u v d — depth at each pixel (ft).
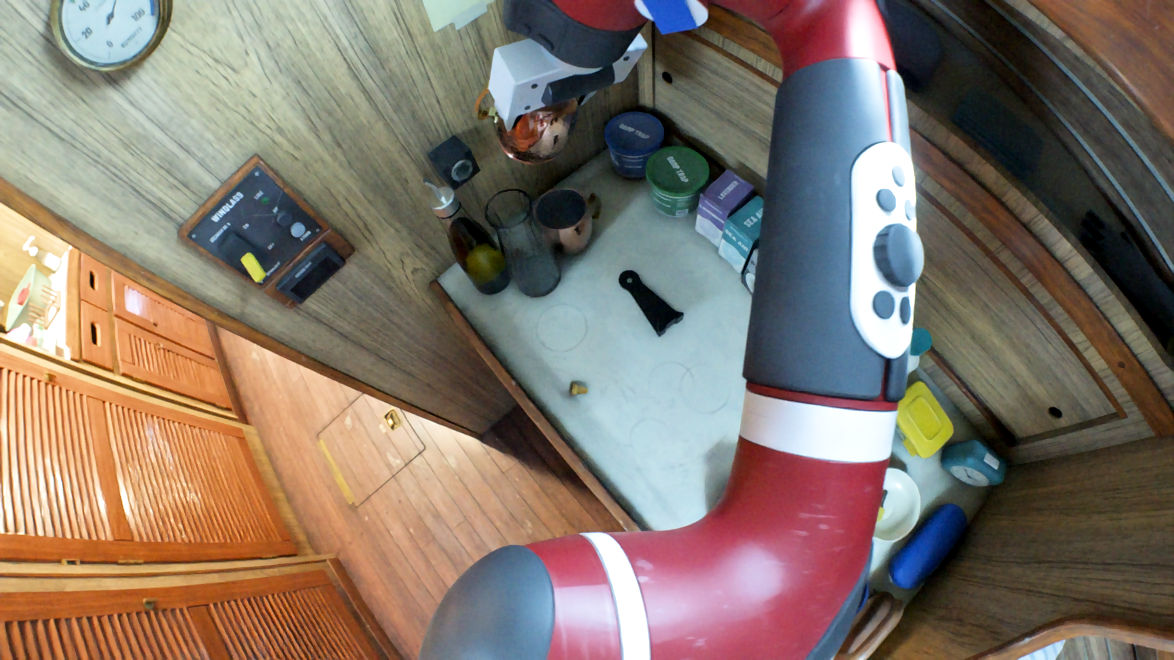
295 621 3.446
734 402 2.207
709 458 2.134
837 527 0.632
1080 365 1.210
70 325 3.049
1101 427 1.173
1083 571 0.911
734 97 2.004
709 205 2.245
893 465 1.985
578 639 0.513
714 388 2.243
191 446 4.058
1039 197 1.245
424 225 2.286
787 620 0.596
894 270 0.598
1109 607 0.712
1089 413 1.251
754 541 0.668
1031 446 1.620
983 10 1.355
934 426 1.875
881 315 0.614
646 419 2.236
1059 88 1.205
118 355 3.658
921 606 1.638
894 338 0.625
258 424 5.629
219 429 4.726
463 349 3.519
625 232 2.599
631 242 2.572
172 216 1.254
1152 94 0.345
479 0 1.506
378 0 1.254
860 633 1.639
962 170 1.224
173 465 3.591
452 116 1.887
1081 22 0.404
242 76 1.122
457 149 1.936
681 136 2.605
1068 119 1.236
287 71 1.228
